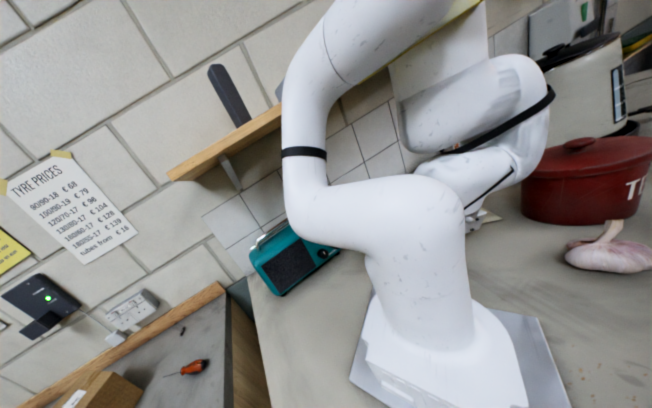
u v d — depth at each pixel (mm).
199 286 629
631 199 232
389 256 139
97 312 581
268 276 423
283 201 594
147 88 449
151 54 433
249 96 500
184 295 627
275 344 363
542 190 275
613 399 151
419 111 203
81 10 388
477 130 196
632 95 421
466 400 146
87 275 542
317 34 173
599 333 182
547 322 206
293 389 281
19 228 474
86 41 403
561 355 183
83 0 387
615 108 321
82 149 455
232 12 442
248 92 496
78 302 554
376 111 574
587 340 182
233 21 447
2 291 507
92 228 506
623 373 158
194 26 434
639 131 339
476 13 156
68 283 538
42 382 609
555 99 345
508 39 598
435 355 176
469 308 152
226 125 508
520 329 207
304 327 362
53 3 376
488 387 146
